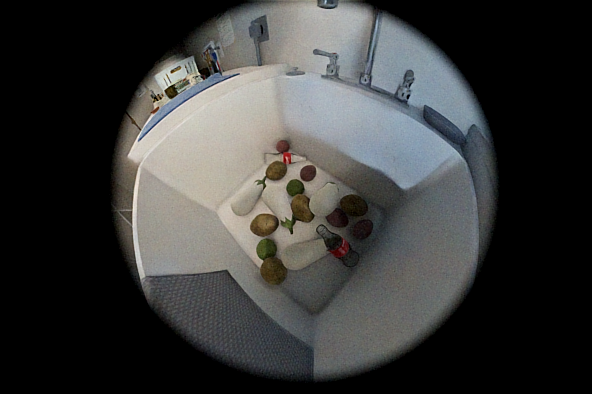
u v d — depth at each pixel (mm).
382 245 281
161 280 63
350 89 225
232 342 65
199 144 263
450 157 151
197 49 500
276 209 363
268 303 194
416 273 120
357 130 287
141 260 55
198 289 102
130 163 721
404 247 192
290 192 402
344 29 164
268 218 341
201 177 317
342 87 230
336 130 332
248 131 374
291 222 357
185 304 67
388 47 148
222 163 359
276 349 87
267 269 257
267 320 141
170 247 114
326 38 210
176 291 71
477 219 67
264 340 95
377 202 407
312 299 278
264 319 139
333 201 321
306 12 152
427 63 117
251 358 56
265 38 280
